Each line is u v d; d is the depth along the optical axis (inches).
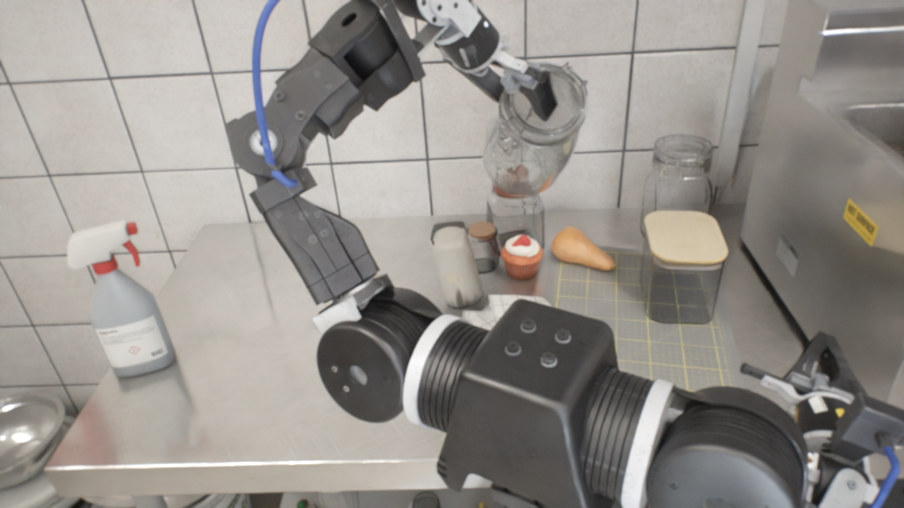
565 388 18.80
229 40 48.41
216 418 37.30
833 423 25.50
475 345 21.67
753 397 19.33
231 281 48.89
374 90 24.27
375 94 24.38
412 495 62.55
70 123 52.12
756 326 41.42
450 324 22.76
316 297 23.11
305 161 25.39
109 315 38.01
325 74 22.78
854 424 23.28
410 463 34.19
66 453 35.73
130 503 52.59
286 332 43.46
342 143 52.70
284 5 47.00
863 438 23.40
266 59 49.13
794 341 40.09
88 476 35.15
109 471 34.90
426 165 53.73
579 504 19.89
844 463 24.63
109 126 52.21
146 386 39.83
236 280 48.96
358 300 22.96
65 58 49.31
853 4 36.83
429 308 24.18
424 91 50.29
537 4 46.69
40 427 64.55
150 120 51.89
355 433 35.81
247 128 22.40
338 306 22.84
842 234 35.40
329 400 38.01
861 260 33.72
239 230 55.23
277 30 47.96
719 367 38.39
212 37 48.30
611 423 19.08
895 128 37.77
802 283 40.05
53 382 67.57
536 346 20.33
